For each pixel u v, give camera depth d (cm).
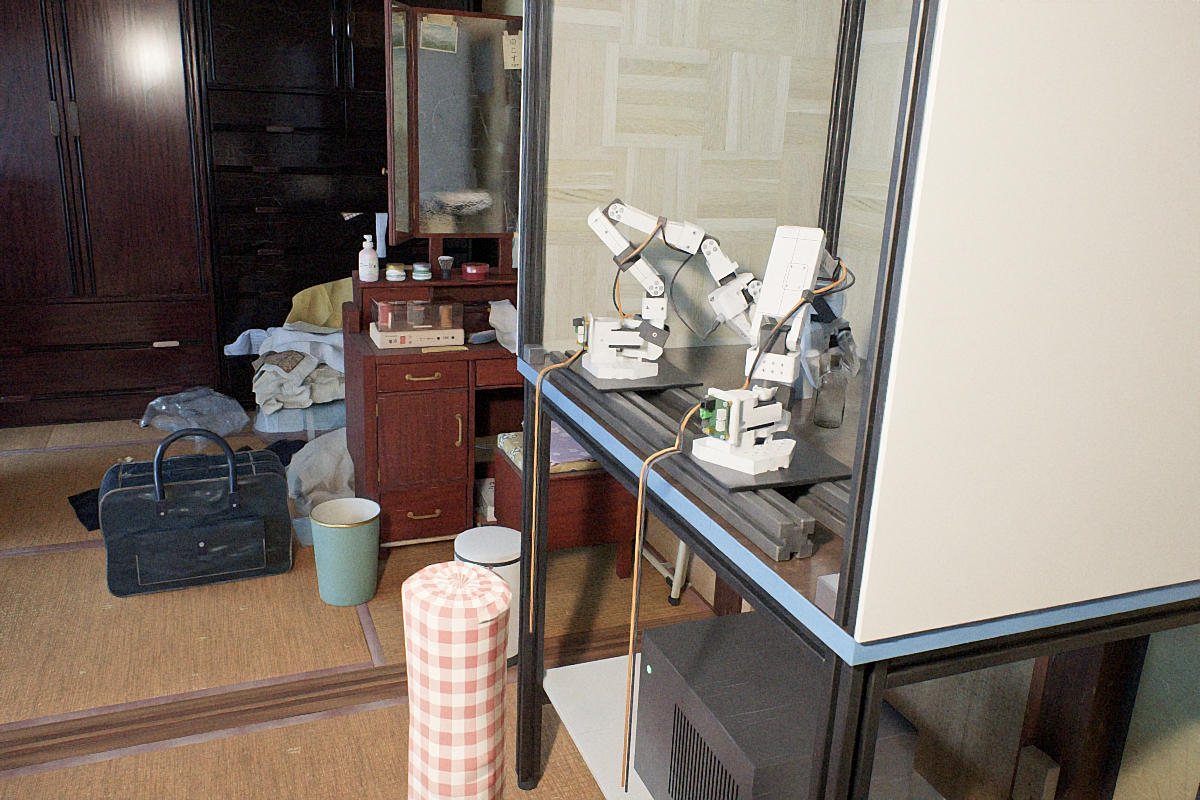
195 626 232.2
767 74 163.5
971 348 72.3
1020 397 75.5
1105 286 75.5
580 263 160.6
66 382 364.8
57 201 347.1
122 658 217.8
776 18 161.3
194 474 245.7
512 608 219.8
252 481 248.3
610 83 153.9
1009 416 75.7
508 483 256.7
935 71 64.4
